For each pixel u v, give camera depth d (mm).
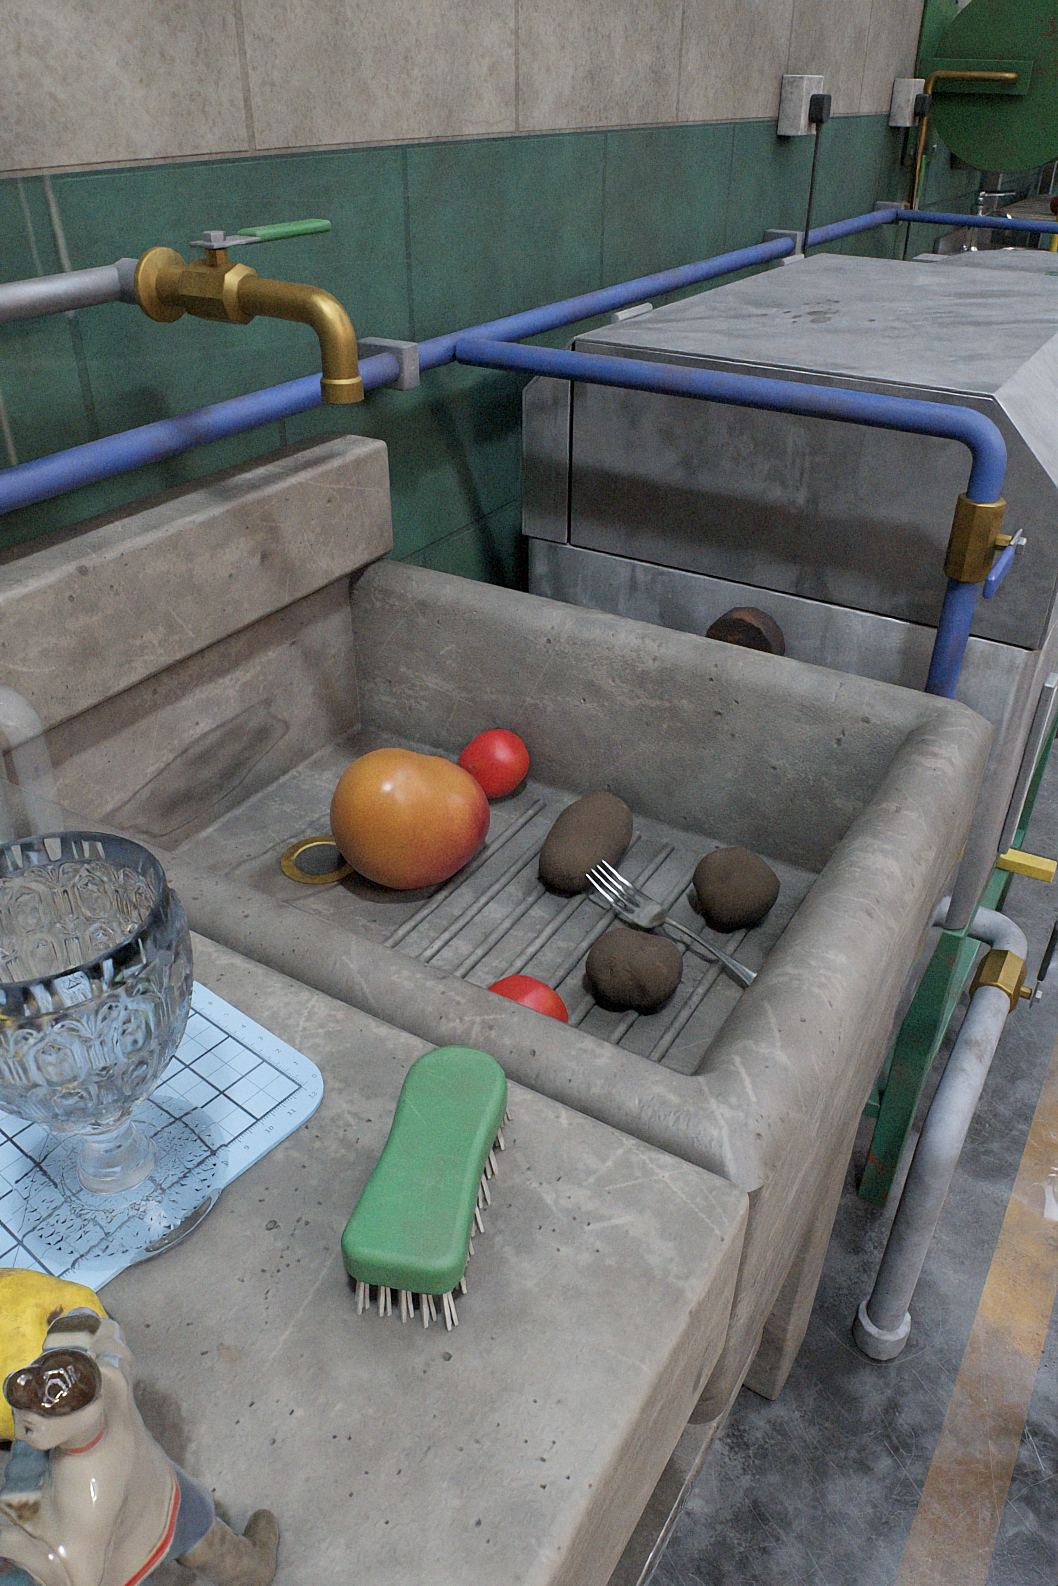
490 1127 451
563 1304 427
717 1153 496
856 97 2009
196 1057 527
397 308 1087
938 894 808
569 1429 387
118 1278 433
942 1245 1418
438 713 1071
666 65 1394
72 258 771
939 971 1246
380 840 827
